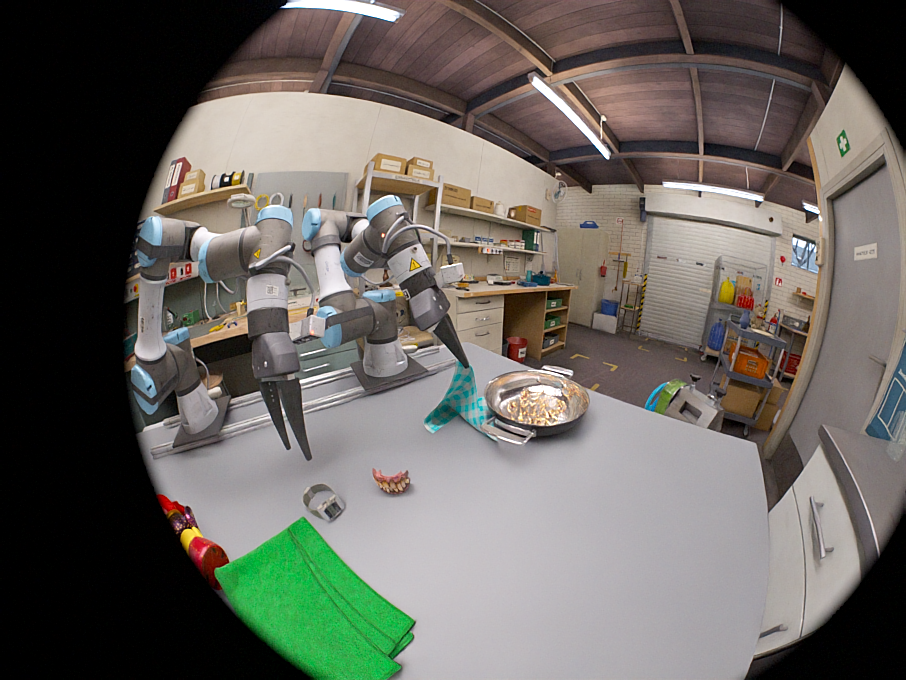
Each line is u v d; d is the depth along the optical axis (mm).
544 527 236
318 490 193
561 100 1299
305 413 331
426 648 56
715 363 3121
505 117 2138
